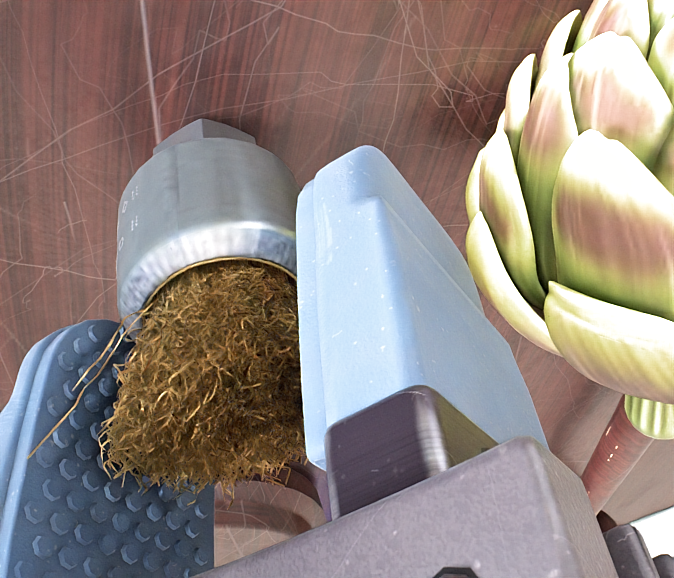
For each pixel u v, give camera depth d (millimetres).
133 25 110
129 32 111
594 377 109
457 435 54
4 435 74
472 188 144
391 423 52
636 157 98
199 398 81
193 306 88
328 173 84
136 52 114
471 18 145
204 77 123
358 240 72
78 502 74
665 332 99
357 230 74
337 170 84
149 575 78
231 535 183
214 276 93
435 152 163
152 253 94
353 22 132
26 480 68
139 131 123
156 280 93
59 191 121
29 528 64
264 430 92
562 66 114
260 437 94
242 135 133
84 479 77
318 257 73
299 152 144
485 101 161
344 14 130
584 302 100
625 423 274
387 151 156
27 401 78
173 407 77
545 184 116
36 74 106
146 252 94
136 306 95
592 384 280
